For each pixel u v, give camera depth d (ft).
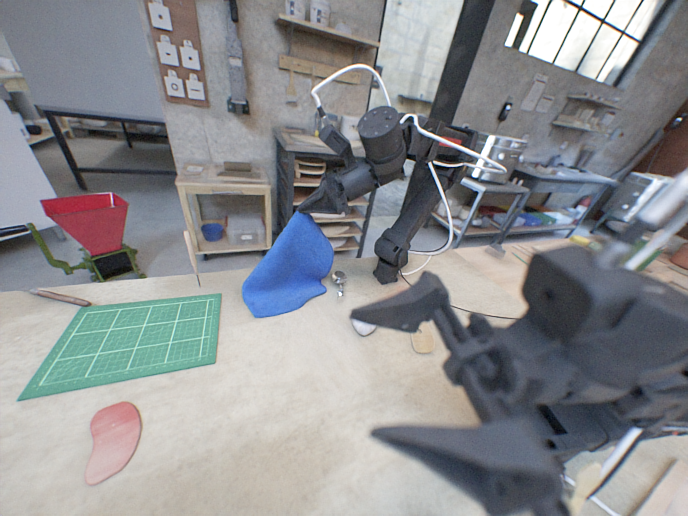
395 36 16.958
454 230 8.420
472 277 2.516
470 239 9.580
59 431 1.020
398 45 17.337
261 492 0.965
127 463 0.973
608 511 1.078
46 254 4.073
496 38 6.694
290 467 1.042
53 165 9.149
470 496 0.460
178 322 1.524
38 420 1.039
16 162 4.660
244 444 1.082
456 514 1.002
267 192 5.368
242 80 4.829
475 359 0.580
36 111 11.531
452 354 0.598
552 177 8.014
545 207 11.682
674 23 8.631
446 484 1.078
